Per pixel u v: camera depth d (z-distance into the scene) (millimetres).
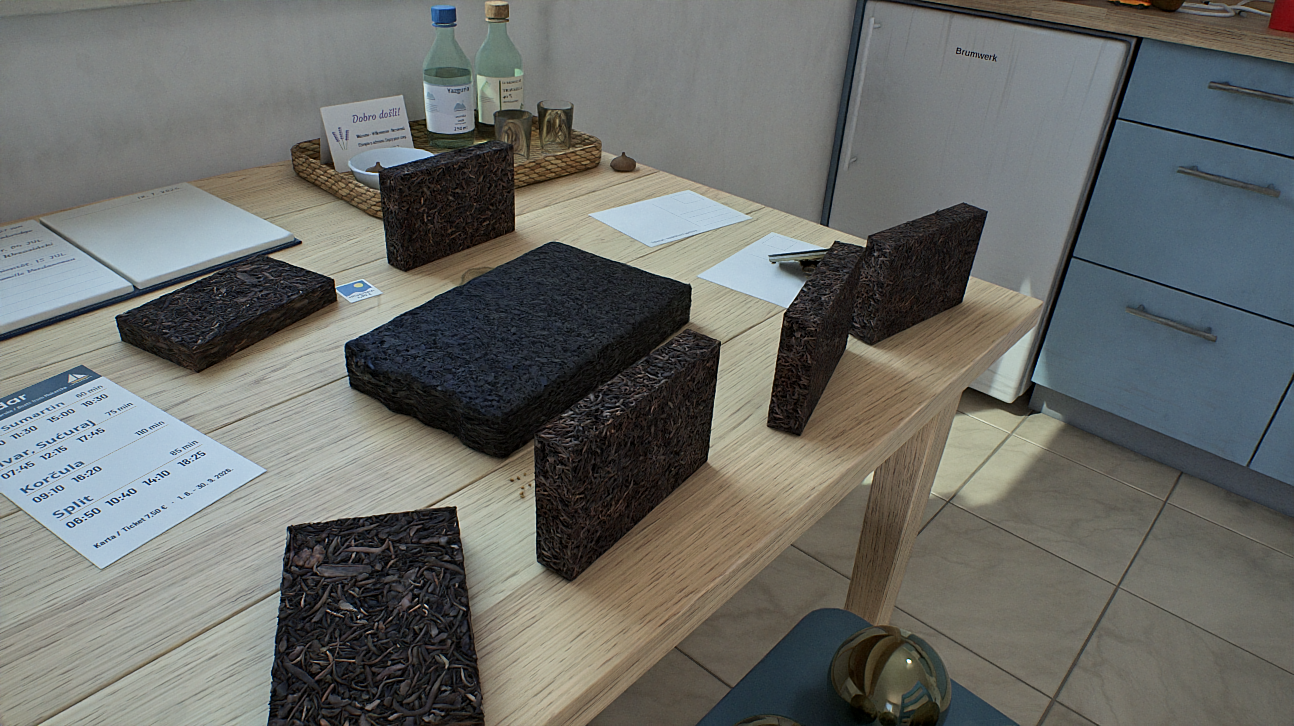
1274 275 1546
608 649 423
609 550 483
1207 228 1593
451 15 1001
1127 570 1572
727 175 1779
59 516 479
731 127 1725
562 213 921
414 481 525
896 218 1992
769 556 511
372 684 373
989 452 1870
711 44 1578
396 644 392
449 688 372
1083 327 1817
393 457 544
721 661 1345
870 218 2038
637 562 476
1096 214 1719
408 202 752
